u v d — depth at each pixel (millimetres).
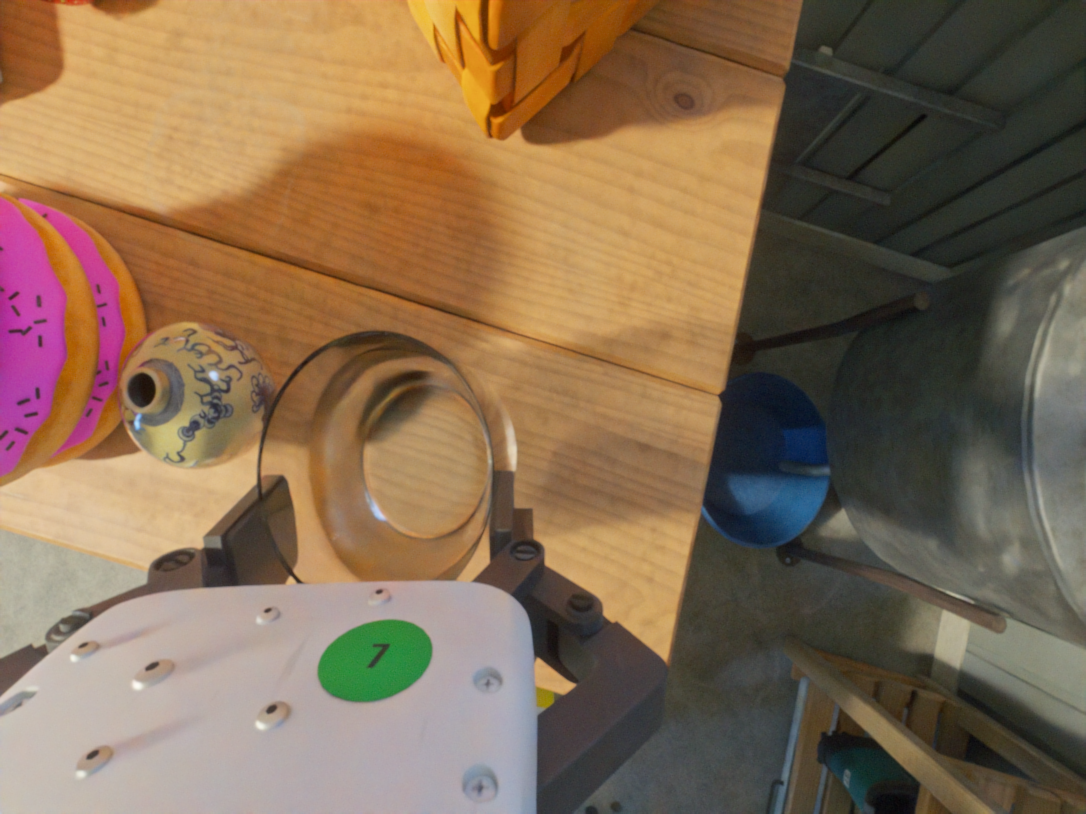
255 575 158
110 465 255
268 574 166
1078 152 697
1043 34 560
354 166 260
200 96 259
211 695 86
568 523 261
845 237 1073
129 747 77
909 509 597
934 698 1004
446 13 184
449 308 262
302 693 86
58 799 70
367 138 261
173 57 259
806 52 663
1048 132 681
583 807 1112
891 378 621
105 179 257
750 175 265
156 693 86
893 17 591
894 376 616
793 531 1026
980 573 534
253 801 70
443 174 261
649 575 261
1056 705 876
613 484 262
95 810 68
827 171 892
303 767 75
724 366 264
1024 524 450
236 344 214
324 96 260
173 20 259
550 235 262
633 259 263
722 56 269
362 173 260
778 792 1072
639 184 264
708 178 265
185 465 207
